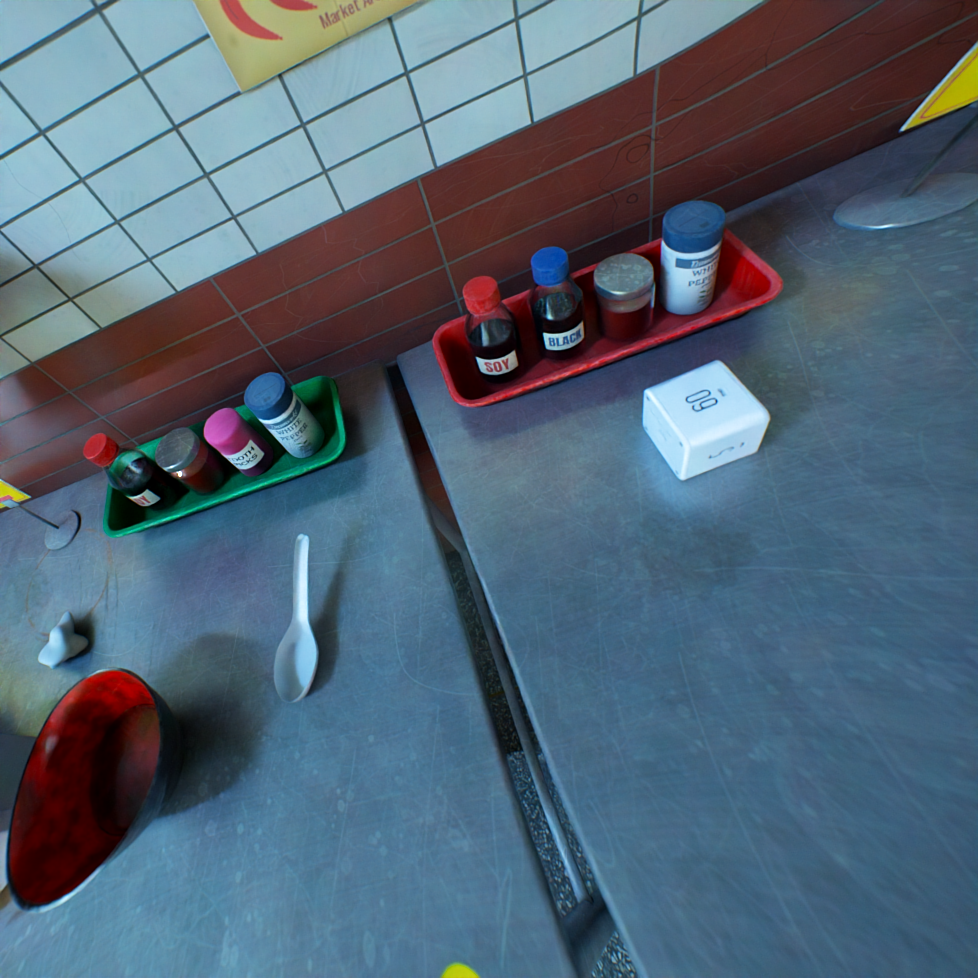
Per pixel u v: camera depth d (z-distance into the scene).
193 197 0.536
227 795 0.474
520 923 0.371
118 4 0.411
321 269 0.624
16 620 0.679
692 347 0.539
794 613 0.400
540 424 0.557
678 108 0.552
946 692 0.373
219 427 0.601
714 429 0.426
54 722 0.500
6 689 0.627
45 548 0.730
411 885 0.396
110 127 0.475
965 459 0.427
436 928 0.384
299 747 0.474
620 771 0.385
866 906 0.348
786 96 0.569
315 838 0.432
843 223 0.551
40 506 0.781
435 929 0.384
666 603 0.429
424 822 0.410
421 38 0.465
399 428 0.620
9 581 0.722
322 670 0.504
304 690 0.481
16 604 0.694
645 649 0.417
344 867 0.416
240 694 0.521
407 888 0.397
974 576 0.395
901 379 0.463
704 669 0.398
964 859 0.351
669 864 0.363
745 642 0.399
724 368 0.448
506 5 0.457
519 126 0.539
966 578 0.395
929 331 0.479
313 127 0.506
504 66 0.493
